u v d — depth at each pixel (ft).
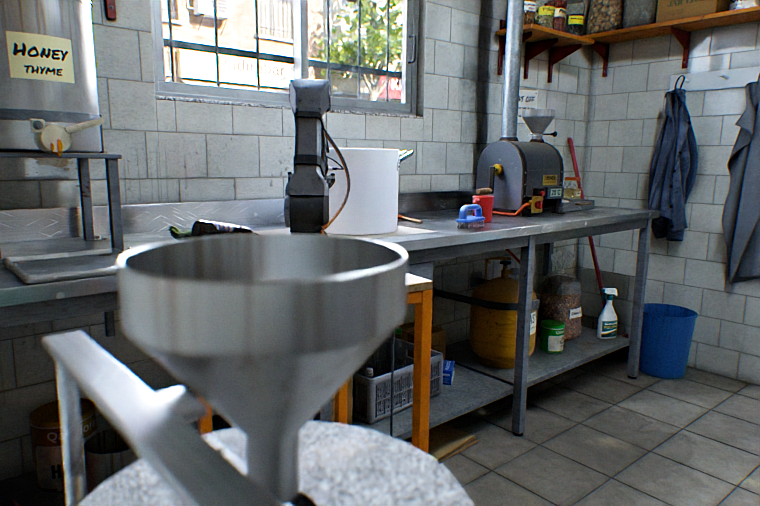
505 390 7.678
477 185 8.664
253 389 1.110
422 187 8.761
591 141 11.493
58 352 1.479
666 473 6.982
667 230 10.348
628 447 7.575
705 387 9.605
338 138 7.623
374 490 1.510
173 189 6.281
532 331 8.383
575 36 9.572
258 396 1.132
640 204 10.885
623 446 7.598
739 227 9.304
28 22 4.253
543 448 7.499
